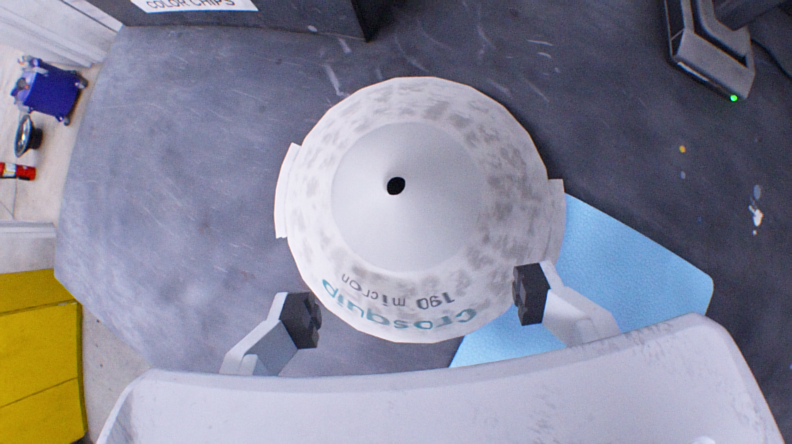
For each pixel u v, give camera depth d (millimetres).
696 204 213
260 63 258
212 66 264
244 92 259
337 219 153
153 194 272
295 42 254
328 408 77
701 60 182
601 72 223
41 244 1296
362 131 158
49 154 1422
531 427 63
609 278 222
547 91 230
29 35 855
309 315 126
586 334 88
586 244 224
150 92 274
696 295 210
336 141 173
